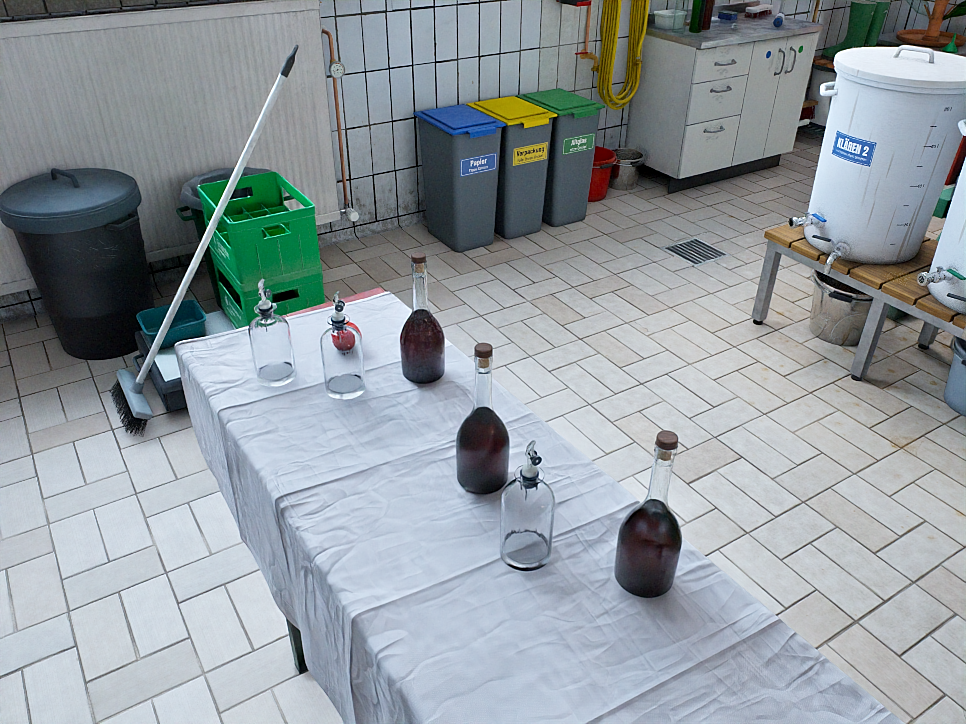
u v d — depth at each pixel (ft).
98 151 10.205
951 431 9.017
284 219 8.674
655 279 12.089
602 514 4.301
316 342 5.741
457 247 12.730
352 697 4.131
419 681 3.425
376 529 4.192
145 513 7.808
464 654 3.554
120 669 6.344
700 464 8.498
